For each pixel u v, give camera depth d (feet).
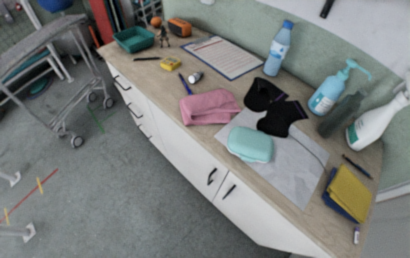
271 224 1.602
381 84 1.202
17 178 3.534
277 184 1.180
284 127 1.409
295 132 1.452
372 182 1.176
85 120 4.865
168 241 3.200
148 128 3.228
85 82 5.947
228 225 3.442
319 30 1.392
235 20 2.064
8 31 4.235
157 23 2.485
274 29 1.770
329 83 1.313
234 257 3.057
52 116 4.927
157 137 3.091
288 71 2.024
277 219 1.397
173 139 2.269
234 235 3.321
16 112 5.014
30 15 3.304
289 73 1.980
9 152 3.990
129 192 3.738
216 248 3.161
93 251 2.895
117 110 5.123
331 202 1.066
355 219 0.963
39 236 2.835
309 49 1.618
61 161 4.020
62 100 5.376
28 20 4.682
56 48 6.591
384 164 1.581
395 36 0.869
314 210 1.066
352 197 1.010
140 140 4.544
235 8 1.925
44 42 2.766
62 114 4.986
